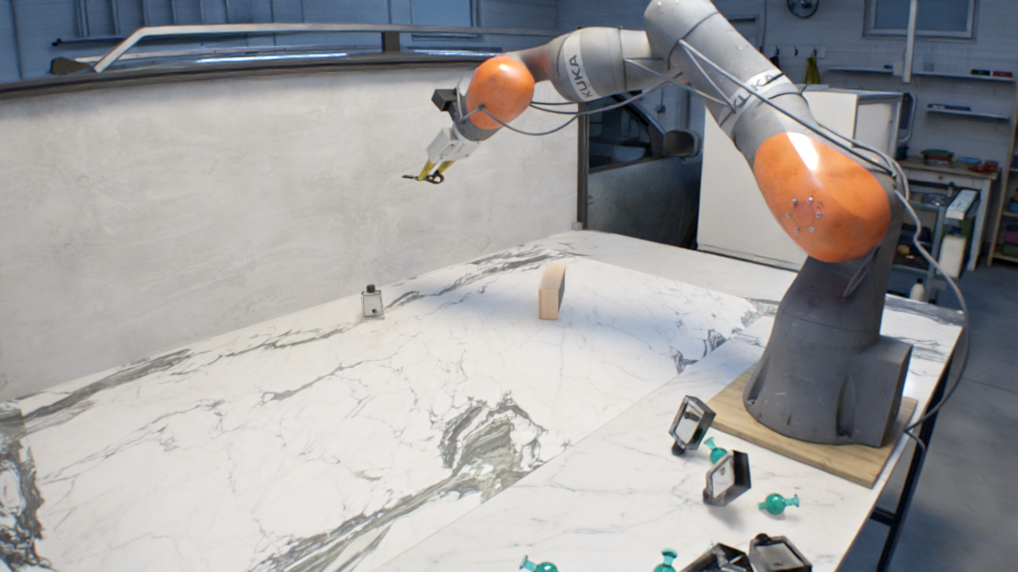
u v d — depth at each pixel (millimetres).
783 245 2359
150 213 1221
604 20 6923
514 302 1561
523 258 1919
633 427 1006
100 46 4007
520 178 1997
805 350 913
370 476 891
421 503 833
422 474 896
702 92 991
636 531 771
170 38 4359
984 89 4467
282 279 1479
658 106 6654
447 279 1742
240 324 1423
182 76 1178
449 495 849
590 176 2452
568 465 913
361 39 5570
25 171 1028
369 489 862
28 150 1024
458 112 1295
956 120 4692
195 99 1234
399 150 1640
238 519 793
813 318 902
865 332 883
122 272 1203
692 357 1243
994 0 4220
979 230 4259
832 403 900
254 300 1437
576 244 2063
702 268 1795
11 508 778
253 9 4775
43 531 740
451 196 1807
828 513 778
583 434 990
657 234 2876
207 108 1257
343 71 1469
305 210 1483
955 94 4644
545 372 1199
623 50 1090
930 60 4714
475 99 1228
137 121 1160
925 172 4458
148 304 1257
